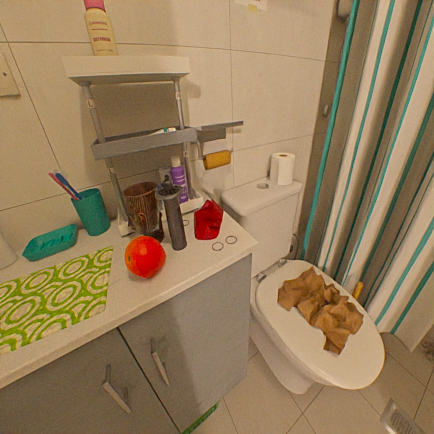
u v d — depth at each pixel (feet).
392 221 2.272
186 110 1.885
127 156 1.742
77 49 1.284
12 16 1.061
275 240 2.664
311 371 1.669
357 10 1.951
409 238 1.809
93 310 0.958
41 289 1.094
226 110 2.126
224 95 2.045
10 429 0.871
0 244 1.252
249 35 1.939
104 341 1.000
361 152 2.245
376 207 2.111
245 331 1.921
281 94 2.471
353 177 2.403
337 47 2.722
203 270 1.174
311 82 2.693
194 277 1.139
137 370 1.237
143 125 1.720
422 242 1.817
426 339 3.014
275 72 2.291
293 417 2.418
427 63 1.460
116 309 0.972
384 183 1.959
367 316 1.990
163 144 1.426
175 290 1.091
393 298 2.220
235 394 2.687
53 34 1.190
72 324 0.902
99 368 1.050
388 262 2.295
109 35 1.164
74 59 0.979
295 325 1.981
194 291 1.255
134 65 1.140
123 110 1.588
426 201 1.621
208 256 1.279
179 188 1.227
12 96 1.188
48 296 1.047
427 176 1.767
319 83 2.793
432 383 2.524
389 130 2.070
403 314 2.352
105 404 1.189
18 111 1.231
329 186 2.951
